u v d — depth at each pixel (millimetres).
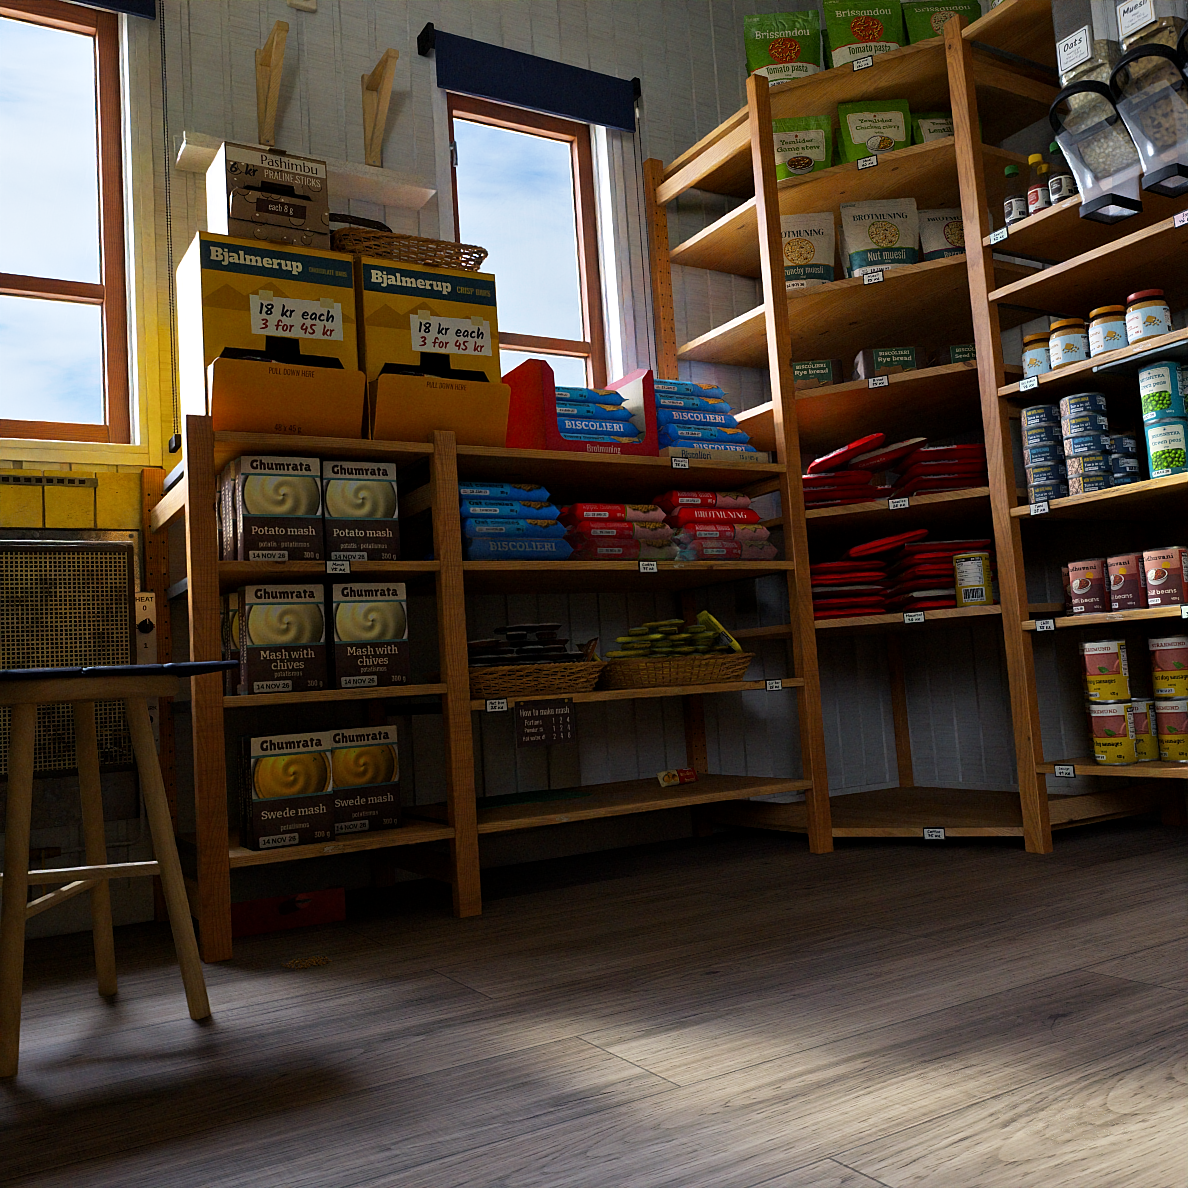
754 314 2651
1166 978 1334
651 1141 960
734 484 2607
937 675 3121
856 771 3133
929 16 2629
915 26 2631
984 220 2358
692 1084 1089
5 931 1289
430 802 2479
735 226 2771
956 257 2390
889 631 3023
